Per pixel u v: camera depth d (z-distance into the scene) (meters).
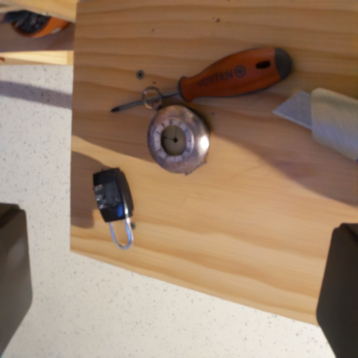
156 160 0.278
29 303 0.103
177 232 0.295
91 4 0.298
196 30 0.262
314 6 0.226
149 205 0.302
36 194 1.411
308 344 1.028
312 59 0.232
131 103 0.289
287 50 0.238
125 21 0.286
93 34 0.301
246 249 0.271
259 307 0.274
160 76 0.280
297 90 0.239
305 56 0.233
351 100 0.210
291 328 1.043
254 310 1.086
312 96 0.218
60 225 1.379
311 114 0.219
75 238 0.344
